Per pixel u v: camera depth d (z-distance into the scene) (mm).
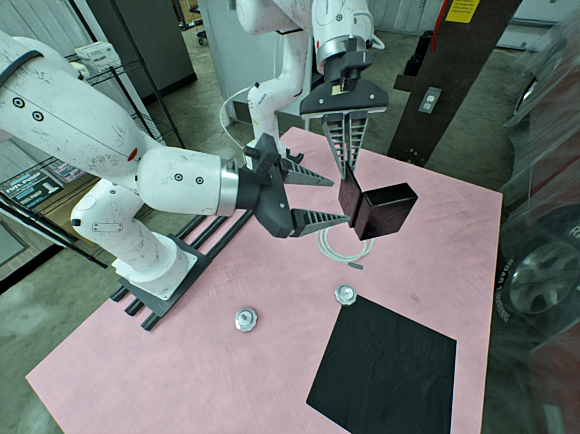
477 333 517
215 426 435
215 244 654
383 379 470
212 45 2156
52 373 494
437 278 597
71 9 1255
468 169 2077
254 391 465
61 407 458
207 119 2723
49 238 1584
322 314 551
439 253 640
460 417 433
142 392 469
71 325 1361
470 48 1068
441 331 521
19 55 189
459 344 505
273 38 1806
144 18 2560
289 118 2298
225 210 275
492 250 641
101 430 436
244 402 455
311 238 681
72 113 196
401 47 3978
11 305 1444
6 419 1109
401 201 326
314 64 3009
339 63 309
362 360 491
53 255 1650
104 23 2301
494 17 966
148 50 2722
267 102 626
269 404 452
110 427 438
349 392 459
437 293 573
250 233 698
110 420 444
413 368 480
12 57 185
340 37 315
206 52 4100
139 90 2819
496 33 993
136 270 514
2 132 256
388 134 2437
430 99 1244
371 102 351
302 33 540
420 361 487
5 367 1240
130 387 475
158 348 517
